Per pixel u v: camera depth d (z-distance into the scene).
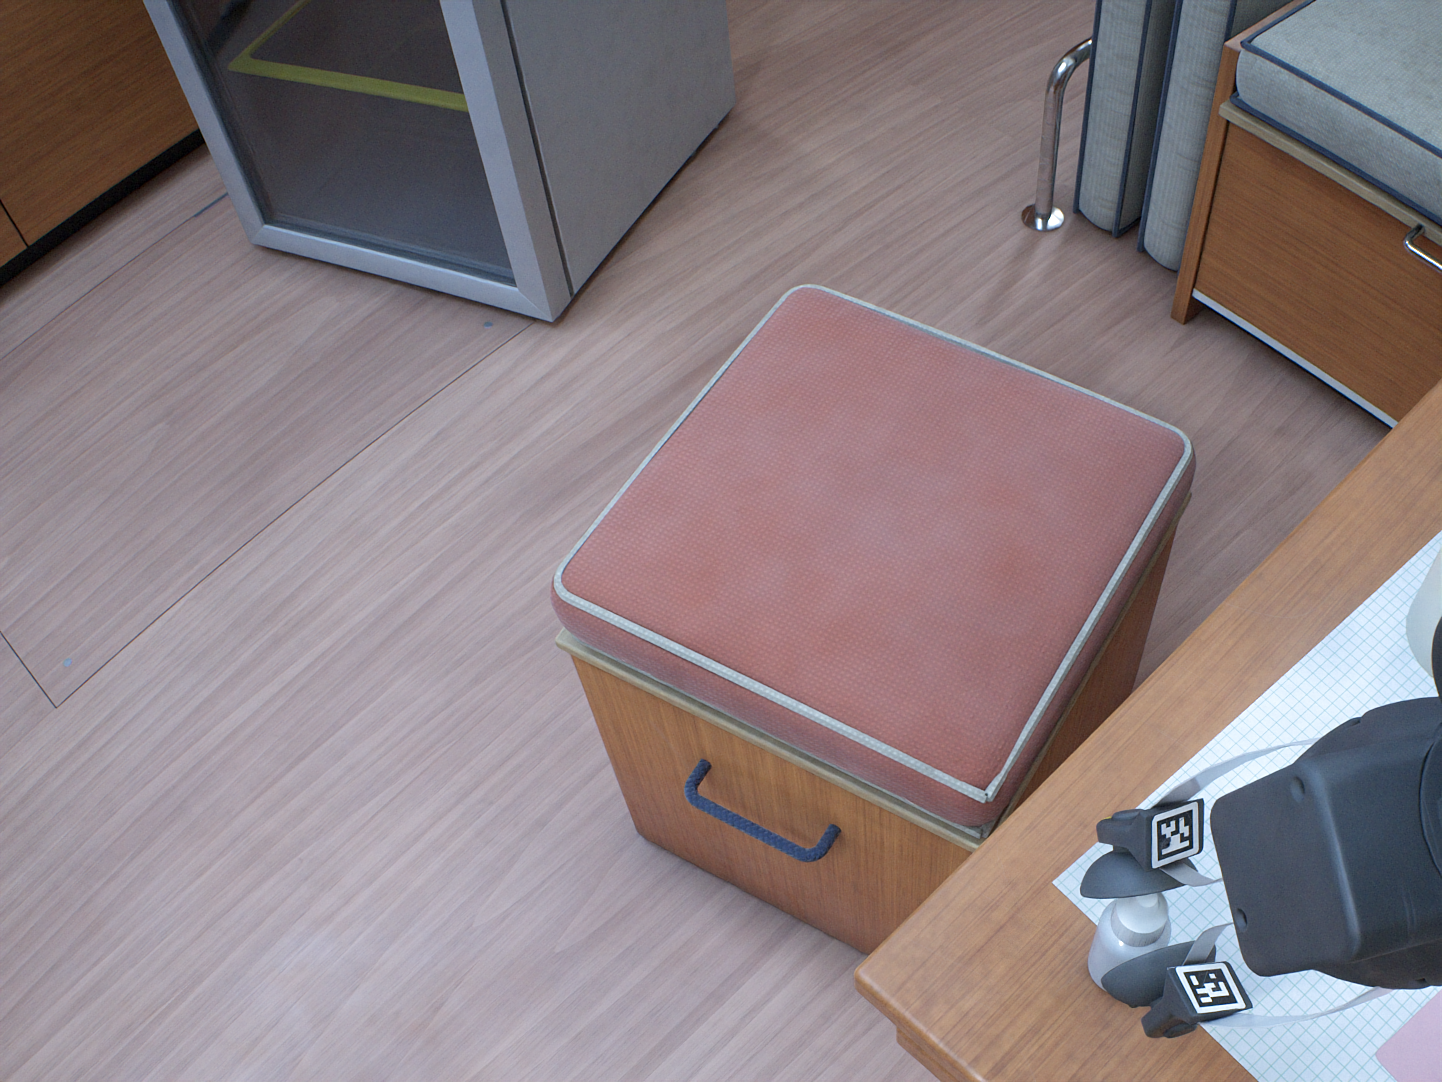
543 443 1.559
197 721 1.420
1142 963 0.471
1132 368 1.597
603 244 1.641
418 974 1.306
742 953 1.313
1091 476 1.005
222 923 1.327
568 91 1.418
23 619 1.481
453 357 1.619
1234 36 1.321
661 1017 1.288
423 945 1.317
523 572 1.487
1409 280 1.333
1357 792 0.278
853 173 1.742
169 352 1.645
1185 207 1.551
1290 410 1.573
